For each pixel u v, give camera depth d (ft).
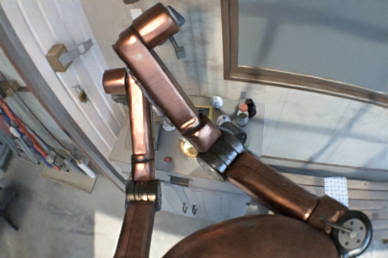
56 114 2.755
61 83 2.663
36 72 2.148
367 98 2.734
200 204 3.954
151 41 1.398
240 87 3.347
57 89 2.563
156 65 1.498
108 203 5.711
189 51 3.011
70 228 5.368
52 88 2.470
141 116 2.151
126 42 1.389
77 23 2.643
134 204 1.995
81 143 3.364
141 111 2.143
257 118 3.308
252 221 1.217
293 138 4.044
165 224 5.280
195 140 1.774
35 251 4.967
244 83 3.259
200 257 1.107
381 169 4.070
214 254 1.106
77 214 5.589
